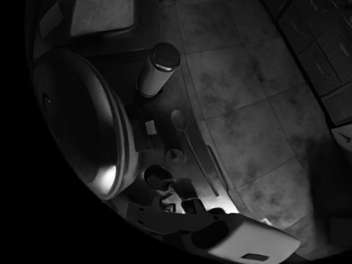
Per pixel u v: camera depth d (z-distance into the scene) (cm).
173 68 39.1
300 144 139.5
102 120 21.7
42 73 15.2
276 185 108.4
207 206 34.6
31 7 24.4
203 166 43.7
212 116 128.6
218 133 121.8
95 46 47.0
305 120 157.0
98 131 19.7
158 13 67.7
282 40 210.4
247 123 136.0
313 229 81.4
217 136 120.0
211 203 35.8
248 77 163.7
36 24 31.4
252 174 109.4
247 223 5.8
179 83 57.9
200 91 137.3
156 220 6.6
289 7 185.0
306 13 166.5
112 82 46.2
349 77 133.5
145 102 48.5
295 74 187.2
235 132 127.4
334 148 146.7
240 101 146.0
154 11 67.4
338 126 147.9
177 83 57.6
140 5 65.9
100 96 24.4
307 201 103.5
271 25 218.5
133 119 34.1
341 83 145.3
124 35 55.4
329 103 153.5
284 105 159.4
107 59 50.3
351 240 48.5
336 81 144.6
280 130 142.2
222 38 178.7
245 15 211.3
